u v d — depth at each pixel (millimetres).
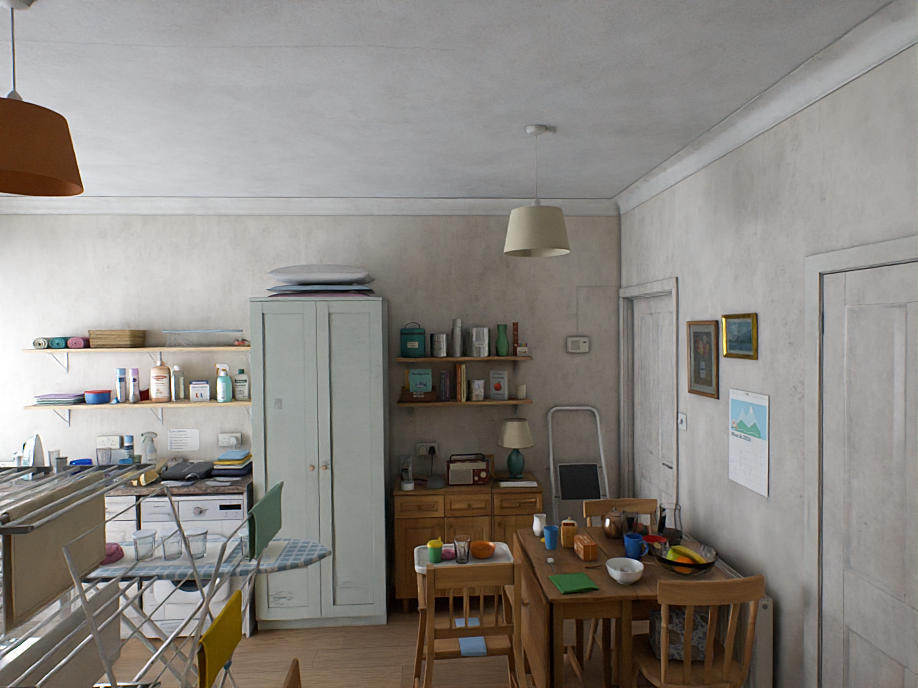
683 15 1662
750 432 2484
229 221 3921
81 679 1832
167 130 2560
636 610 2770
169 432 3925
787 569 2250
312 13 1631
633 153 2968
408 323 3909
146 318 3900
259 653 3236
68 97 2192
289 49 1837
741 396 2553
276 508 1895
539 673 2383
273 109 2331
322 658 3180
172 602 3343
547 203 4018
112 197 3779
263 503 1755
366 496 3475
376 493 3470
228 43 1795
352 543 3476
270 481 3436
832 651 2008
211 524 3389
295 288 3475
